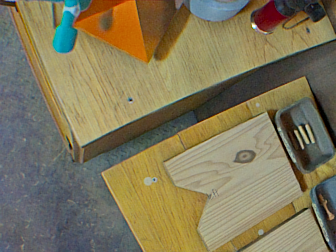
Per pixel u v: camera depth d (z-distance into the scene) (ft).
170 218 2.239
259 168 2.460
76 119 1.538
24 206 3.727
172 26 1.733
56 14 1.438
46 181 3.850
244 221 2.424
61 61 1.477
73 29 1.075
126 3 1.458
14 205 3.665
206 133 2.328
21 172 3.690
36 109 3.730
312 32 2.151
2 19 3.391
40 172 3.807
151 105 1.714
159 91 1.729
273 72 2.959
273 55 2.031
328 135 2.679
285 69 2.822
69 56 1.494
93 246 4.169
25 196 3.729
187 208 2.291
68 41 1.074
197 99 3.258
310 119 2.684
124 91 1.642
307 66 2.613
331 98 2.598
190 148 2.237
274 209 2.530
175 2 1.640
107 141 2.834
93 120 1.579
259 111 2.505
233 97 3.683
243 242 2.494
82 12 1.431
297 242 2.633
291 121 2.626
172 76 1.756
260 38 1.984
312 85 2.680
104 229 4.232
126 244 4.377
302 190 2.707
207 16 1.783
